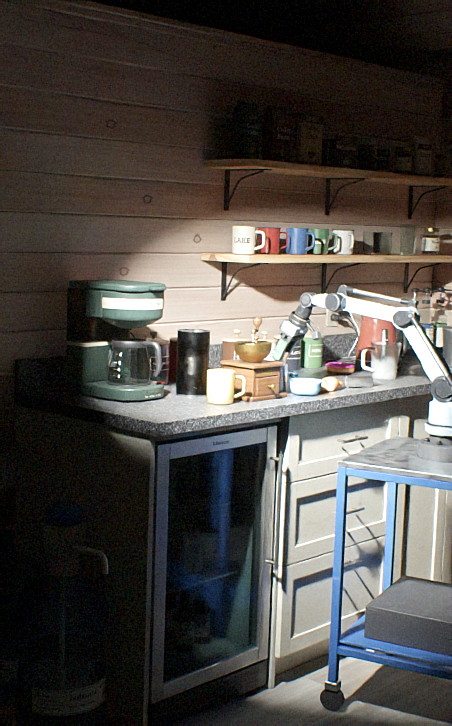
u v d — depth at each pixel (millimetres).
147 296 3134
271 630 3352
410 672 3537
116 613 3024
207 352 3290
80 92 3331
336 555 3177
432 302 4867
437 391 3188
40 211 3273
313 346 4059
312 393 3364
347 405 3433
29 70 3188
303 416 3309
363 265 4478
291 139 3933
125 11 3410
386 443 3430
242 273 3950
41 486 3223
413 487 3811
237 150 3692
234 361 3313
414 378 3873
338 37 4963
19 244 3229
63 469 3145
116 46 3414
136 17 3446
